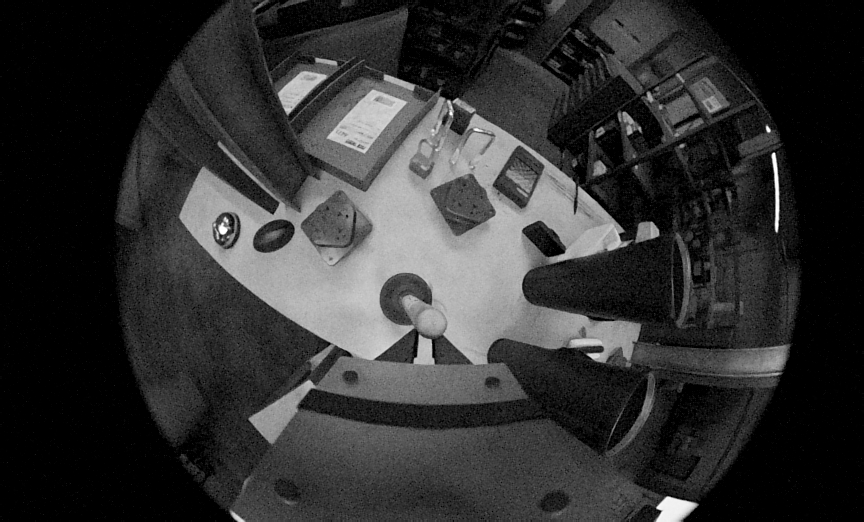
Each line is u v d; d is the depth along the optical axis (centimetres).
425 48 118.2
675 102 101.1
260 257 32.0
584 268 30.7
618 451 12.7
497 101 186.5
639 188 130.9
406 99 45.4
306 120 35.9
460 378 7.5
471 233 46.1
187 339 67.7
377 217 40.7
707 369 26.7
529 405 5.6
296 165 30.8
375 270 39.4
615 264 24.8
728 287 190.9
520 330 46.8
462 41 131.1
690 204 265.4
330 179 38.5
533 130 194.4
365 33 58.9
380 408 5.2
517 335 46.4
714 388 209.6
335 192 36.0
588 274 29.2
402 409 5.3
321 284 35.9
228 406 74.4
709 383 23.9
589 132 156.2
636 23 83.7
